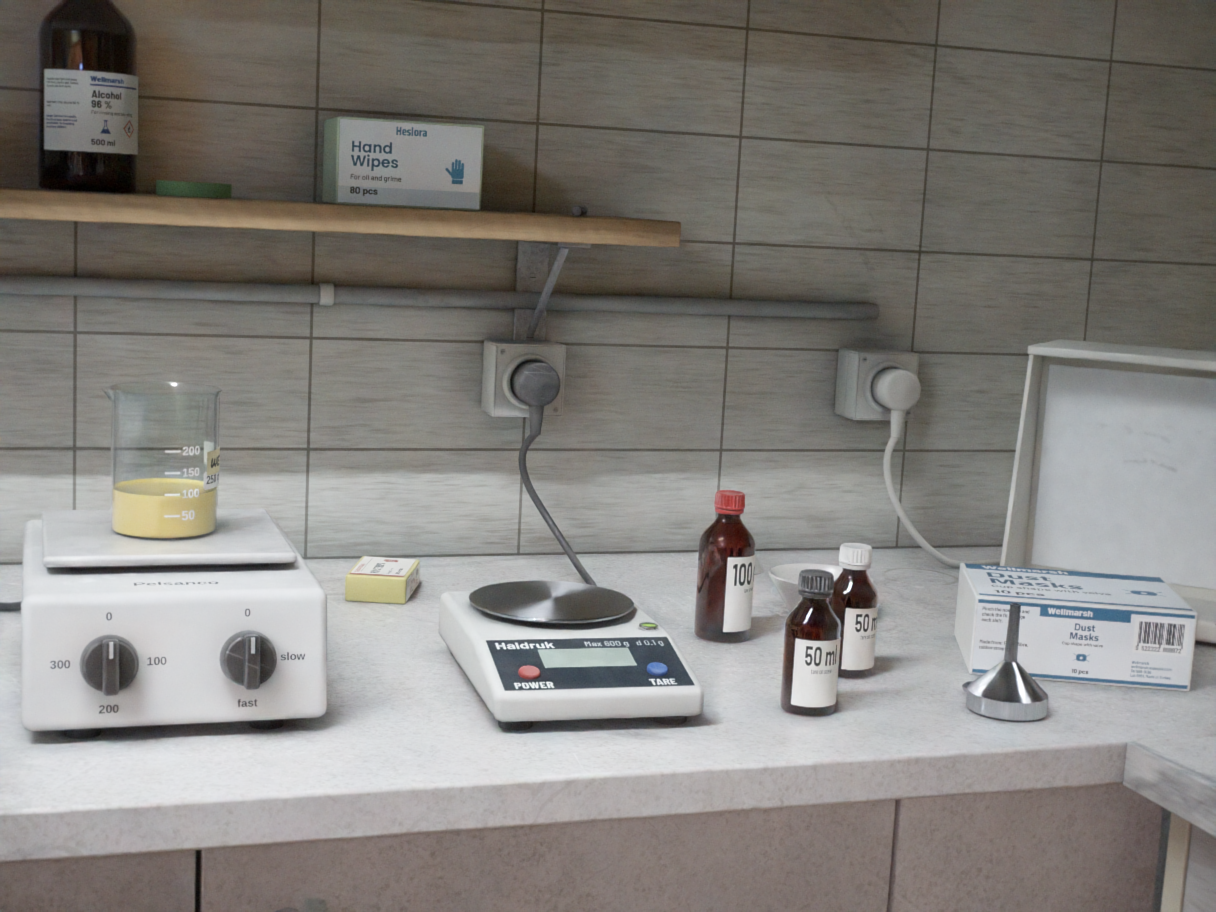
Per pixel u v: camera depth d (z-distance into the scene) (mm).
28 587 1018
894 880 1127
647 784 1012
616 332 1595
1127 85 1727
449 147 1387
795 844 1097
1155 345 1788
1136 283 1768
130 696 1011
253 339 1489
